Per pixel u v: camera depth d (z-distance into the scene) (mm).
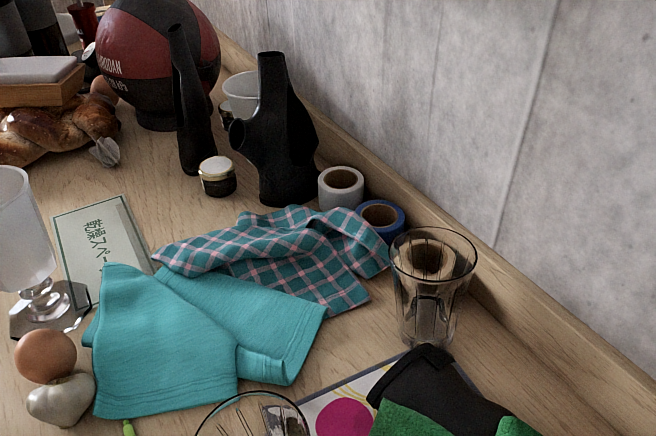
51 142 664
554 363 416
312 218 525
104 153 665
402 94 492
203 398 403
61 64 706
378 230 510
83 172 673
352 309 479
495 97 386
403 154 528
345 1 522
